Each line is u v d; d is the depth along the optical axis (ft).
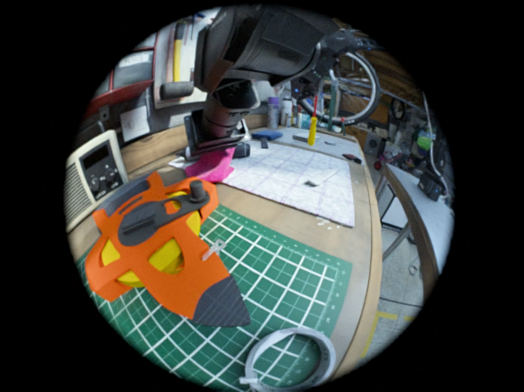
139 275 0.240
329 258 0.408
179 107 1.239
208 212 0.563
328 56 0.614
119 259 0.255
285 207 0.638
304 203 0.638
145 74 0.548
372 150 12.904
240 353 0.182
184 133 1.401
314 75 0.744
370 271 0.350
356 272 0.358
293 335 0.223
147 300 0.247
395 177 1.186
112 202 0.494
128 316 0.173
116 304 0.182
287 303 0.299
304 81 0.880
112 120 0.638
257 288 0.337
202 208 0.517
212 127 0.538
